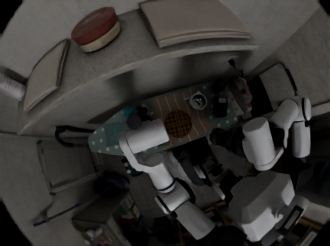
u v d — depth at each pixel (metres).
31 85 0.134
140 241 0.926
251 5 0.199
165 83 0.721
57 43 0.164
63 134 0.896
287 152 1.562
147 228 1.303
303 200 0.095
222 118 0.744
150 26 0.157
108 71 0.161
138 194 1.426
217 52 0.509
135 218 1.142
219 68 0.709
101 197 1.196
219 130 0.397
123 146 0.249
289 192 0.186
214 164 0.826
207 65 0.631
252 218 0.189
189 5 0.164
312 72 0.284
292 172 0.231
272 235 0.132
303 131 0.209
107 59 0.166
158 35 0.144
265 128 0.177
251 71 0.904
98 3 0.135
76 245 0.328
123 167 1.492
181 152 1.347
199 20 0.153
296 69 0.413
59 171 0.750
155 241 1.081
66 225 0.426
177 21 0.150
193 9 0.162
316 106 0.310
